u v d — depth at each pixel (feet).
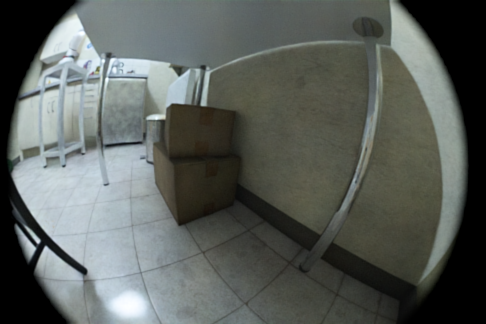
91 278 0.401
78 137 2.738
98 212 1.130
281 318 0.561
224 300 0.718
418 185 0.397
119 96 3.428
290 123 1.371
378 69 0.401
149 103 5.761
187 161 1.334
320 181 1.181
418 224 0.340
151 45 1.165
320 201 1.188
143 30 0.768
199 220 1.611
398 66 0.341
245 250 1.271
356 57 0.650
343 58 0.755
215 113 1.469
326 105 1.032
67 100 1.833
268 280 0.934
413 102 0.345
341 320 0.380
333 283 0.802
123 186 1.867
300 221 1.374
